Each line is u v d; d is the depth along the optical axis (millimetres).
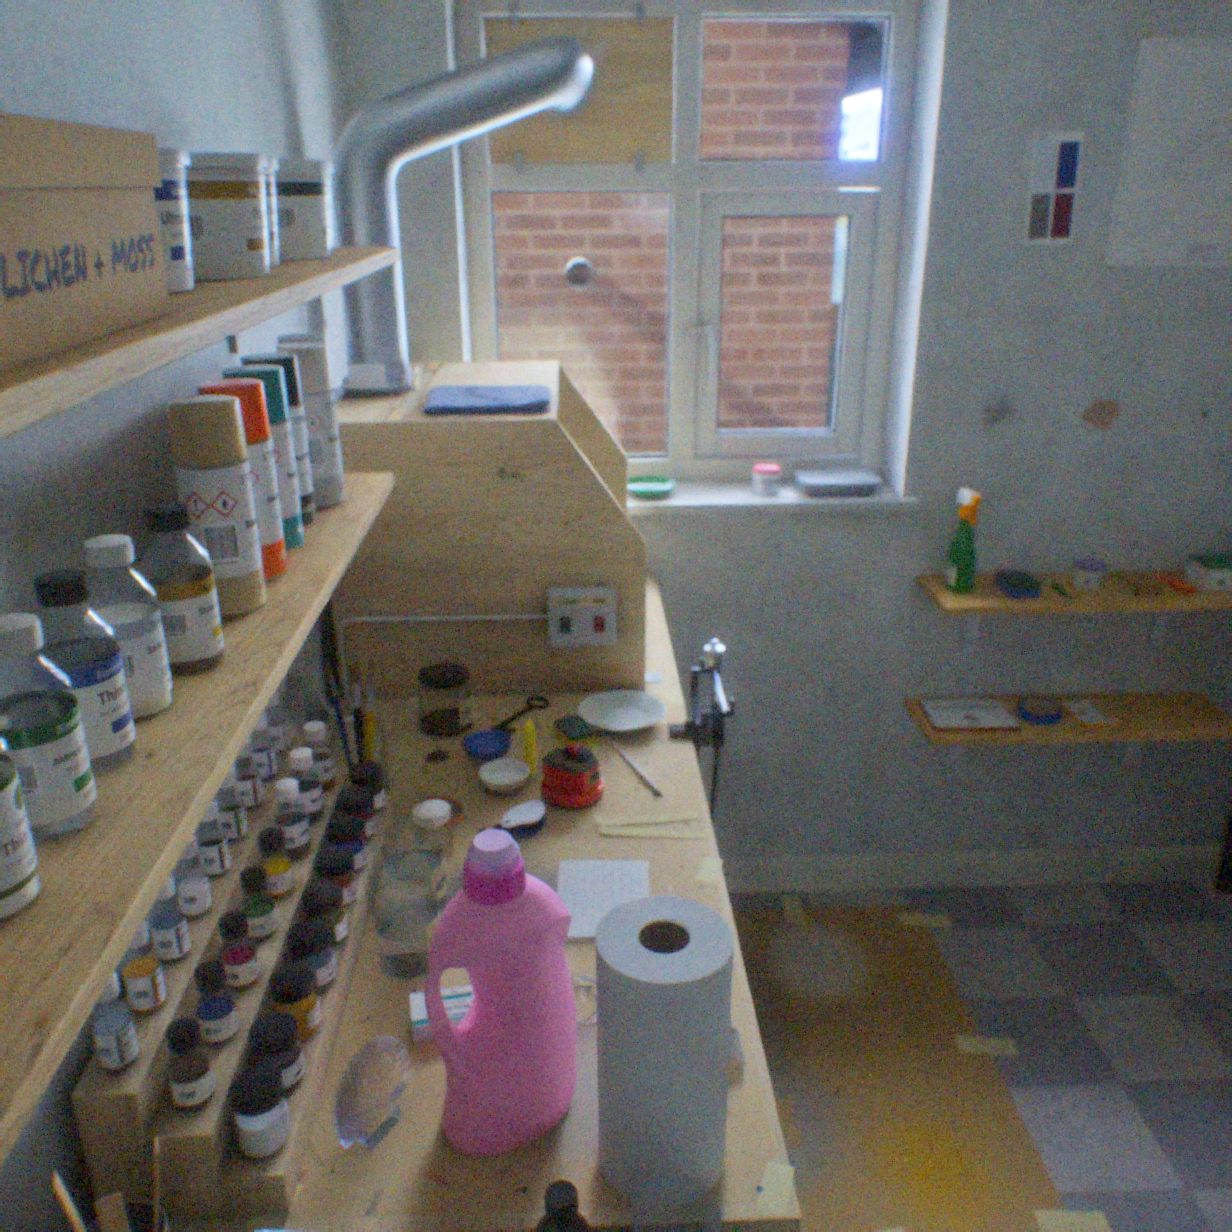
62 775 664
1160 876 2823
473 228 2370
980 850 2792
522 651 1820
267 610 1042
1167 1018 2364
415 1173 949
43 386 459
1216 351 2355
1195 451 2434
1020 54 2132
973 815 2754
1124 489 2459
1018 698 2620
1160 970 2508
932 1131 2081
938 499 2452
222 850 1119
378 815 1407
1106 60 2142
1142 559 2522
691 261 2411
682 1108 880
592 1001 1148
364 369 1833
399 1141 981
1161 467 2444
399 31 2078
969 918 2690
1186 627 2588
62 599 712
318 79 1881
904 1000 2415
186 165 877
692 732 1690
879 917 2689
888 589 2525
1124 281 2295
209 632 900
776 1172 948
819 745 2665
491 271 2404
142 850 665
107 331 584
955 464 2424
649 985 836
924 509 2459
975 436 2403
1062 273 2285
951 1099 2153
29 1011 536
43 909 612
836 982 2471
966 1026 2340
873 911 2711
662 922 904
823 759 2680
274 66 1597
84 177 549
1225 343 2350
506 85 1821
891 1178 1983
